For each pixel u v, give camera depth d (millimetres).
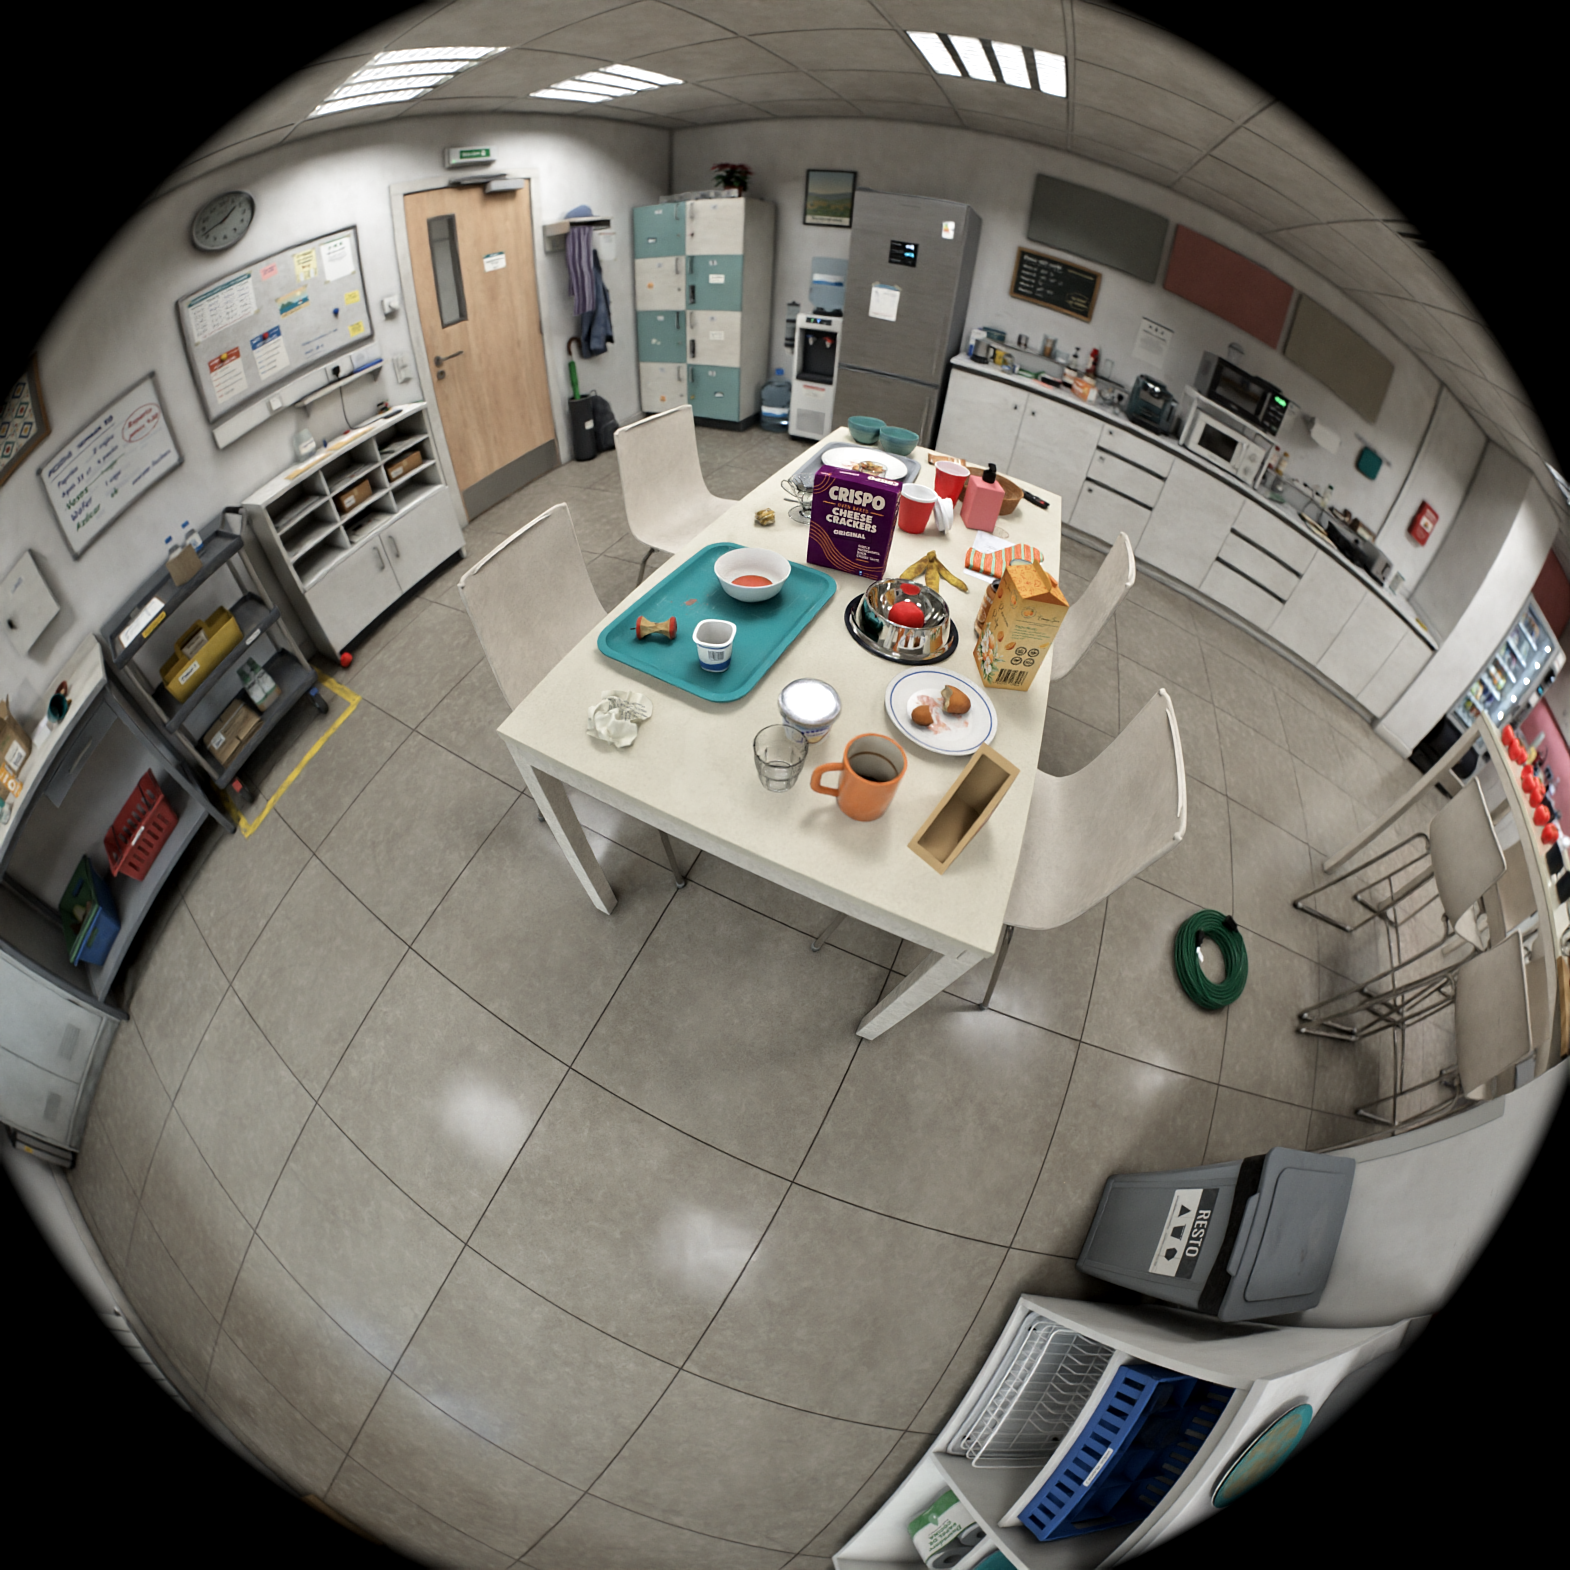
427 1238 843
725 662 874
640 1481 471
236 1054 993
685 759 793
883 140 1522
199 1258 499
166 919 1177
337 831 1490
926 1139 1103
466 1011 1223
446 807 1573
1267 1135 964
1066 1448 291
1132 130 594
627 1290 852
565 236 1769
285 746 1685
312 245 797
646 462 1611
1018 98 718
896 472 1391
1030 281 2002
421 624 2098
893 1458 539
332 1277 682
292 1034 1084
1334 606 1929
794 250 2409
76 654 735
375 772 1635
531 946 1346
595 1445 539
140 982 1001
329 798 1561
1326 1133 898
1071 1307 695
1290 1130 950
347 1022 1145
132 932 956
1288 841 1613
